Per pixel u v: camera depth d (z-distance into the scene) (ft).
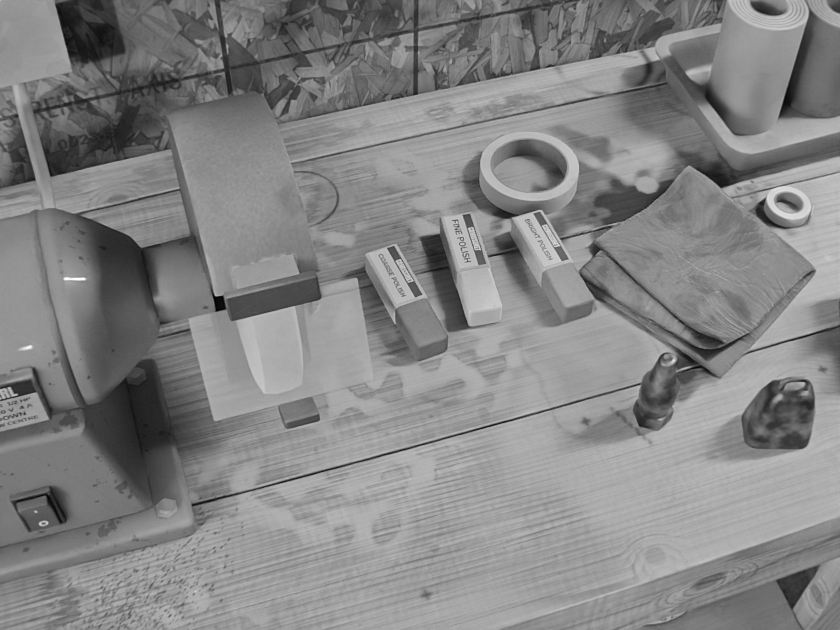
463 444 3.423
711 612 4.756
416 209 3.988
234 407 3.492
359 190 4.040
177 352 3.612
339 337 3.657
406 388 3.543
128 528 3.155
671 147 4.193
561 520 3.273
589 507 3.299
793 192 4.005
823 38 4.028
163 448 3.314
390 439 3.432
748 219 3.858
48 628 3.040
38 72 3.548
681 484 3.346
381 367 3.589
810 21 4.039
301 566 3.175
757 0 3.985
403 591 3.134
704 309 3.704
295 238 2.538
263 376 2.749
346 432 3.445
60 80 3.791
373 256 3.743
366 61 4.164
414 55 4.213
